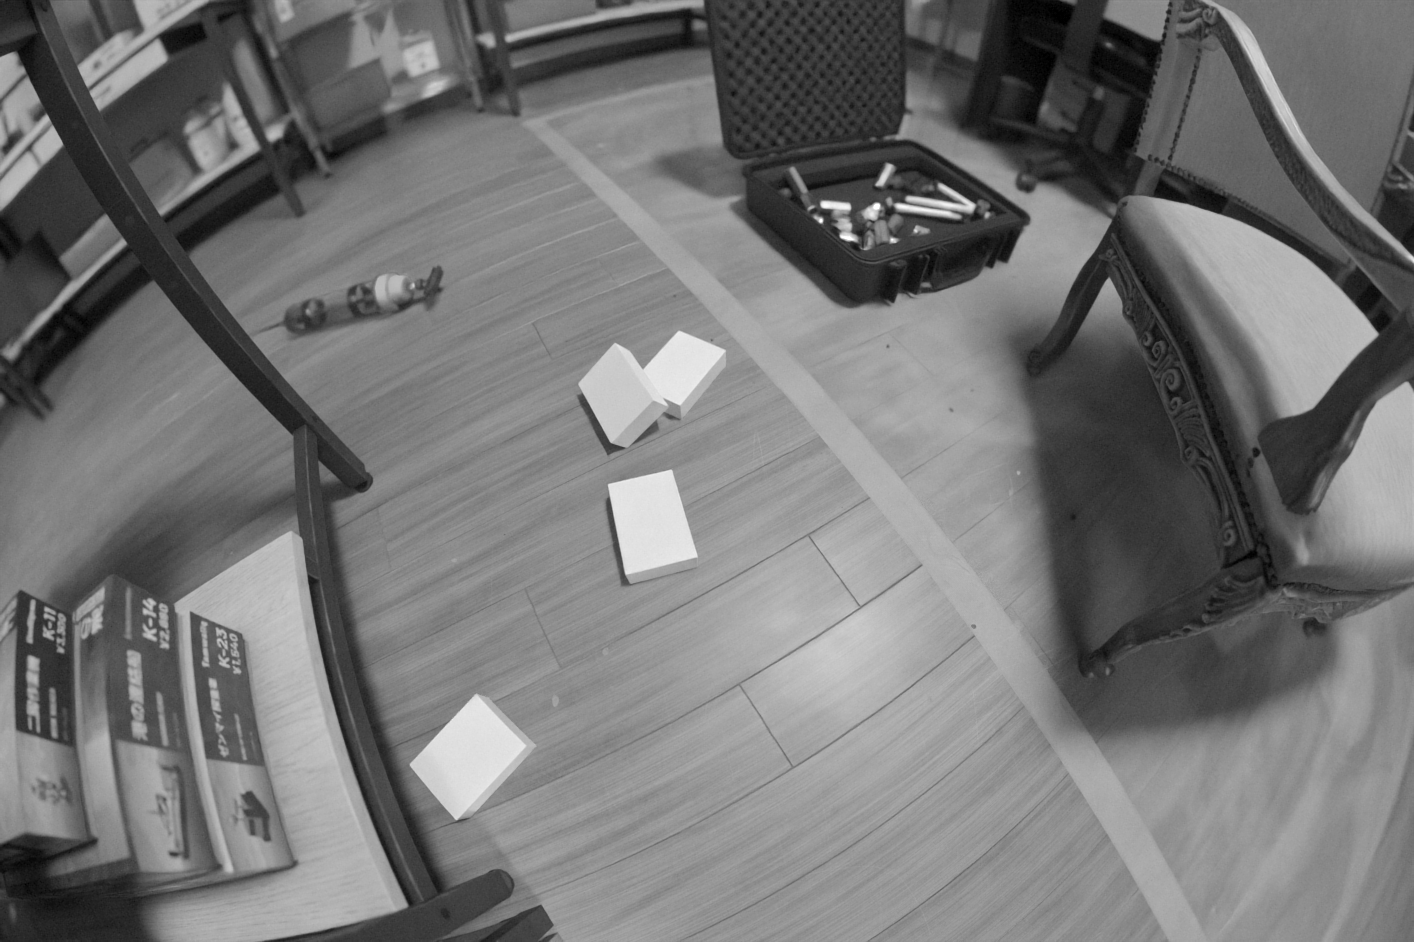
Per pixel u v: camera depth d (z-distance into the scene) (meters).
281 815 0.232
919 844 0.388
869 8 0.709
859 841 0.395
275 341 0.784
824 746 0.447
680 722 0.464
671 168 1.009
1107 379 0.687
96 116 0.135
